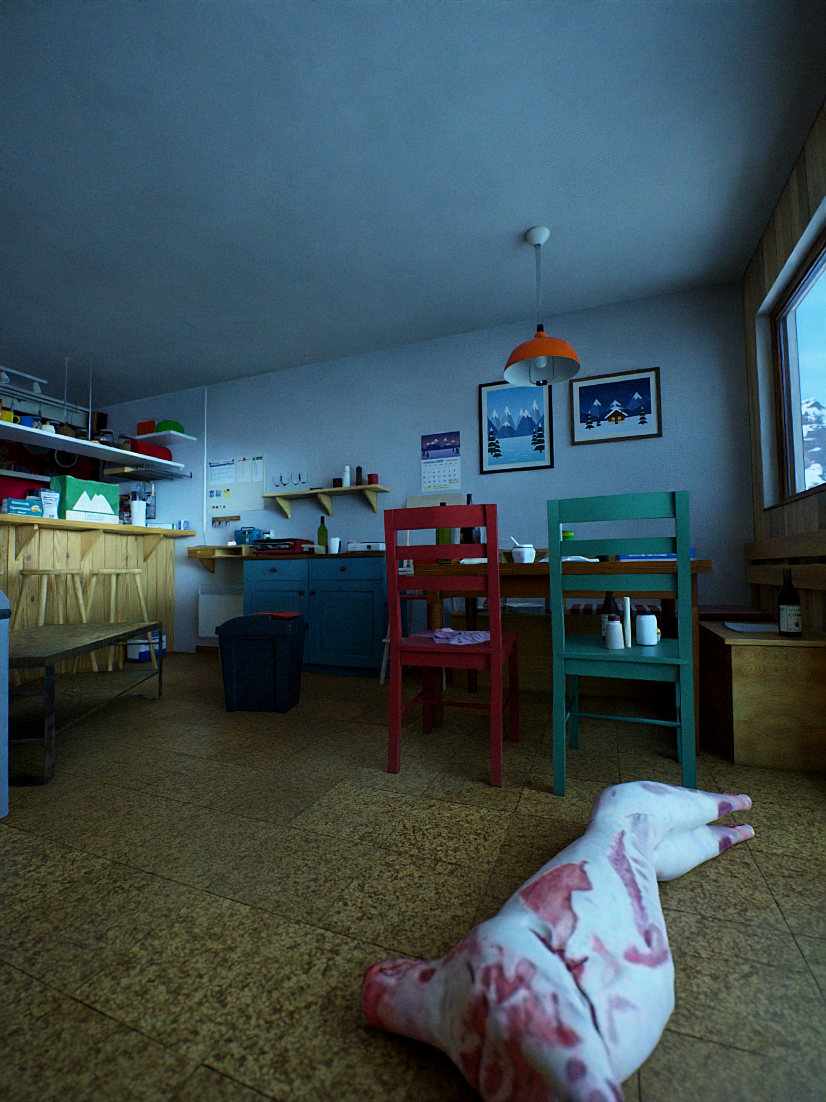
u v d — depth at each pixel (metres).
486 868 1.143
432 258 2.611
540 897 0.786
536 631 2.809
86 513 3.470
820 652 1.623
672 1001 0.686
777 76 1.609
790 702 1.651
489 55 1.552
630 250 2.552
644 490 2.980
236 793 1.550
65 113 1.715
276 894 1.056
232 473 4.188
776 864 1.126
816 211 1.819
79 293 2.862
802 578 1.955
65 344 3.501
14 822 1.360
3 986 0.805
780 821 1.318
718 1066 0.662
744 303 2.773
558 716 1.532
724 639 1.735
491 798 1.498
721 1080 0.642
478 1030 0.608
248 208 2.219
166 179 2.036
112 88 1.630
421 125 1.808
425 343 3.558
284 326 3.321
